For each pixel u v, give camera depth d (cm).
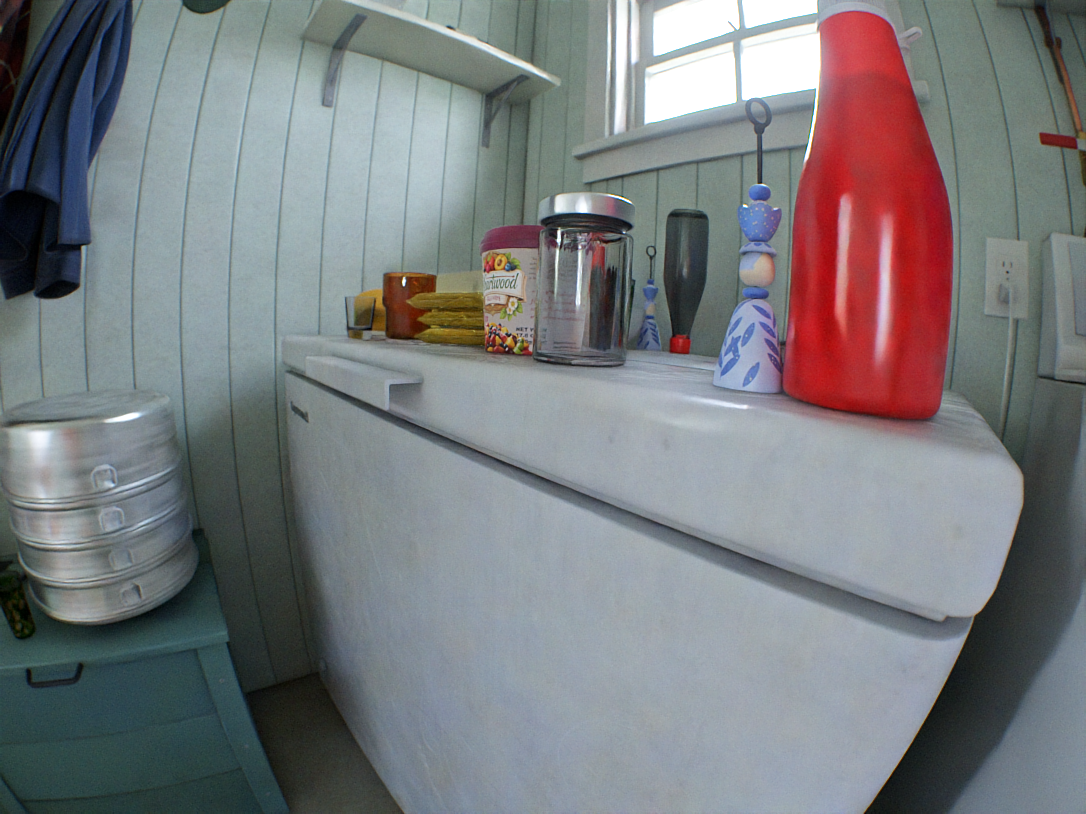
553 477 28.4
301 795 65.1
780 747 16.1
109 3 36.3
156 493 50.6
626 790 23.4
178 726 48.3
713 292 82.0
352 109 84.7
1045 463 31.3
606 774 24.6
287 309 85.7
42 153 37.1
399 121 92.4
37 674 33.2
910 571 12.3
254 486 86.6
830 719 14.5
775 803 16.0
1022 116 35.3
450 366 33.6
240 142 71.7
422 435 38.9
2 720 26.9
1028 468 38.3
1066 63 24.7
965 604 10.8
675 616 20.5
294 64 73.7
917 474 12.3
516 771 32.7
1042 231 37.9
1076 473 21.5
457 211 107.5
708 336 83.8
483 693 35.0
